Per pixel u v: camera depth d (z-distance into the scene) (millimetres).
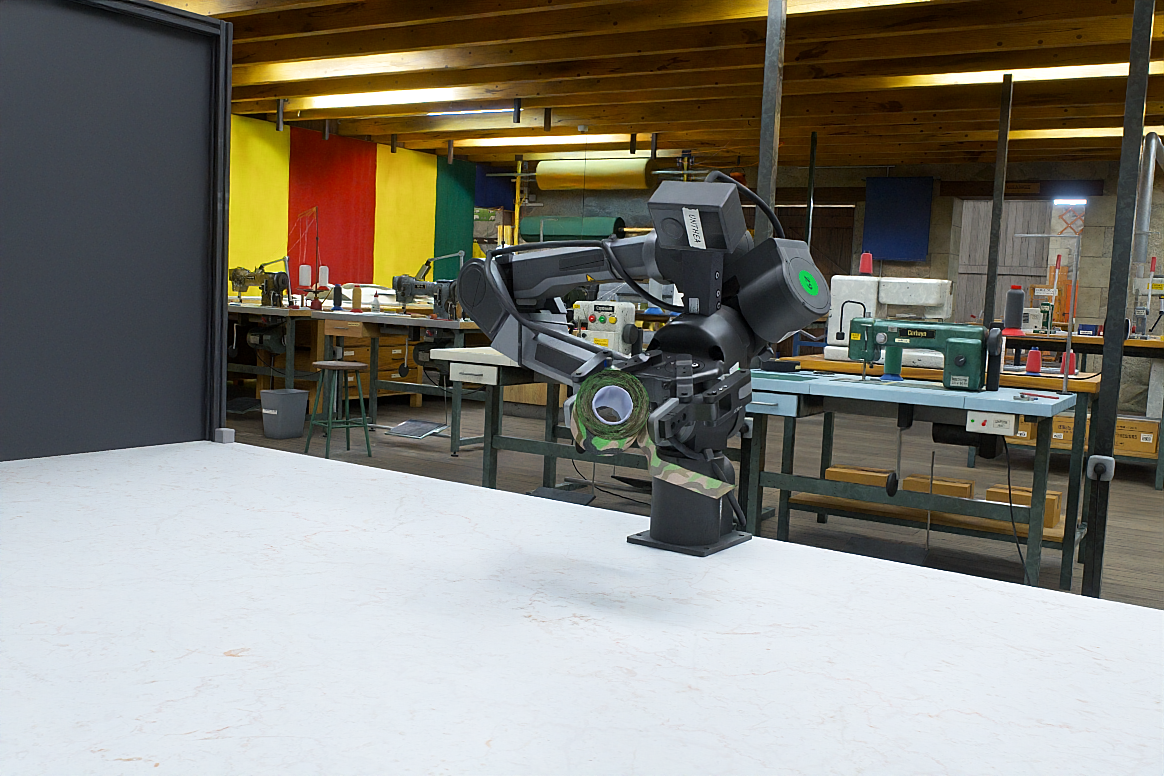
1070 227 22277
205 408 1475
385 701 599
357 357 8454
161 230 1397
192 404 1459
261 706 584
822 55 7436
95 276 1328
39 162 1259
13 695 583
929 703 634
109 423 1361
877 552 4112
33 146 1251
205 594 780
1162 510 5967
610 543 994
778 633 752
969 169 12546
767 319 906
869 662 701
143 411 1399
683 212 859
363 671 643
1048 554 4768
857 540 4211
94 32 1299
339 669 644
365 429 6471
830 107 9636
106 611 731
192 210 1432
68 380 1312
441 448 6957
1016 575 4368
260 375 8404
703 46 7214
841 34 6737
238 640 686
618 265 1019
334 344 8228
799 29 6872
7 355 1248
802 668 684
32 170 1253
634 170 13183
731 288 959
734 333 895
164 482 1178
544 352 1100
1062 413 7768
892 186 12885
